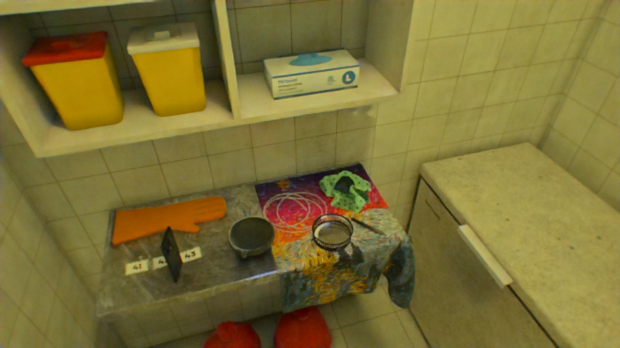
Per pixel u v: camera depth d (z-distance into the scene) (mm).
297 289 1175
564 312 1047
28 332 1035
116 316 1019
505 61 1380
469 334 1447
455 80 1369
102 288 1060
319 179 1400
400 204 1718
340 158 1445
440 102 1413
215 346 1611
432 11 1176
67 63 800
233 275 1089
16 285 1023
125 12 944
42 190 1178
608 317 1035
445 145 1563
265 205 1296
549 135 1666
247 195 1340
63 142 870
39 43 837
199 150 1248
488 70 1383
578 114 1515
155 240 1189
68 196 1217
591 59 1423
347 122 1349
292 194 1340
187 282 1073
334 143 1391
